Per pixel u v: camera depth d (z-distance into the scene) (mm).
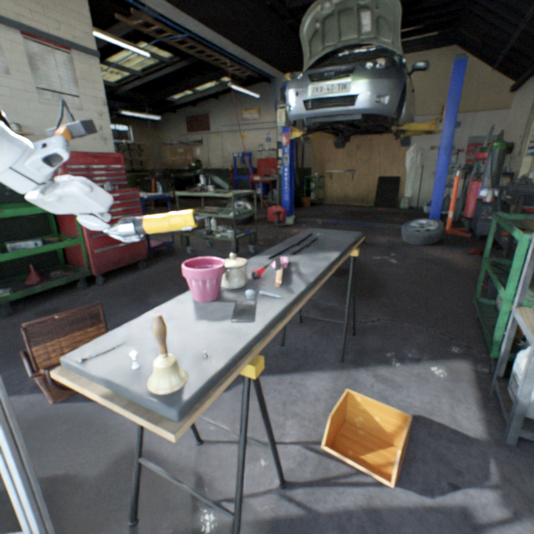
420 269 3458
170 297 2805
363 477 1163
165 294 2872
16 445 780
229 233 3712
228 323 861
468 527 1009
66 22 2932
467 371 1748
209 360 697
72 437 1356
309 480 1154
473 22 5496
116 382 628
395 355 1907
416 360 1854
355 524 1014
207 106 10429
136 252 3398
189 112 10823
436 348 1971
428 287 2950
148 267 3653
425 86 7457
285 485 1125
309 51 4543
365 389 1621
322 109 3981
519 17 4705
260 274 1184
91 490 1134
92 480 1170
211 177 11229
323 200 9508
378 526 1009
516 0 4406
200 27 4625
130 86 7810
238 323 861
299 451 1272
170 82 8254
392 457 1230
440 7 5399
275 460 1032
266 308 949
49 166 538
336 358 1889
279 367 1813
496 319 2068
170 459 1245
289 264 1365
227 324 856
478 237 4699
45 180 557
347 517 1034
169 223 658
